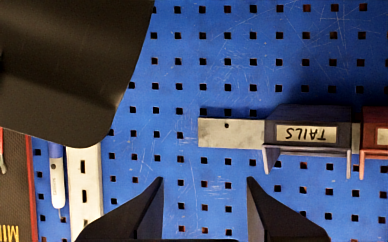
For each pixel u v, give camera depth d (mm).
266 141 739
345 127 716
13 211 1038
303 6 905
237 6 883
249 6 878
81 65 213
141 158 966
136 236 221
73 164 983
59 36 208
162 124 946
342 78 866
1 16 203
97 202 986
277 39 878
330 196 904
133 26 214
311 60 872
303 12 862
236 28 889
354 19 847
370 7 839
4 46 208
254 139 907
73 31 209
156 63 977
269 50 884
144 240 209
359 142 870
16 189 1028
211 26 897
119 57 214
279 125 731
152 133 953
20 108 220
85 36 210
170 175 959
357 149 873
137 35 214
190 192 957
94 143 229
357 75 861
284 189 919
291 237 211
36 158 1011
